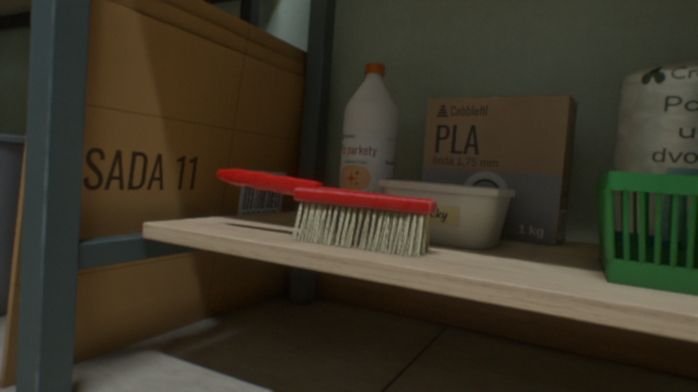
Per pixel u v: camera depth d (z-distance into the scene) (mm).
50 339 495
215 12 734
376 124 729
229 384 594
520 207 671
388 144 740
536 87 839
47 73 474
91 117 572
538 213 658
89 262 532
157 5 632
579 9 806
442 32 916
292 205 1010
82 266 525
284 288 1070
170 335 744
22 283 496
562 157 641
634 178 402
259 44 839
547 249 610
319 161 961
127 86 607
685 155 562
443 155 735
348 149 745
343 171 754
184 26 678
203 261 798
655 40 757
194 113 716
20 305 498
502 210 580
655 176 395
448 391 620
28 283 491
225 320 834
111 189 616
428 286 417
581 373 714
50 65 472
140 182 654
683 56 740
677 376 730
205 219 660
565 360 762
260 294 969
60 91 482
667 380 711
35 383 487
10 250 767
